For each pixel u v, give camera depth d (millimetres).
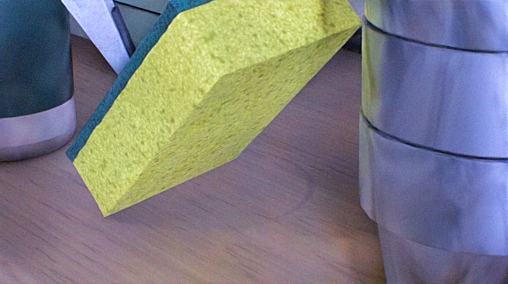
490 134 253
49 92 469
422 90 258
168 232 399
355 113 531
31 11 451
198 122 339
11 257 379
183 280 363
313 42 334
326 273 367
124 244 390
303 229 401
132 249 386
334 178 450
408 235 274
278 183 445
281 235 396
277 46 324
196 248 386
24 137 467
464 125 255
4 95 457
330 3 346
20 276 369
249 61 315
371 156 281
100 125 362
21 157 471
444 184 262
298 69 353
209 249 385
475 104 252
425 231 270
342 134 502
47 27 460
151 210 419
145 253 382
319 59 358
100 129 363
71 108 488
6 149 466
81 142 375
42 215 415
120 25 374
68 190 439
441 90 255
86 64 620
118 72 383
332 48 355
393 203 276
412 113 262
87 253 383
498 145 254
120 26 374
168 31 318
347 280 362
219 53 311
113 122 356
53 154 479
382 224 282
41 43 459
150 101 337
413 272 285
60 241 392
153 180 372
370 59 274
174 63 321
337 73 599
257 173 456
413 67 258
